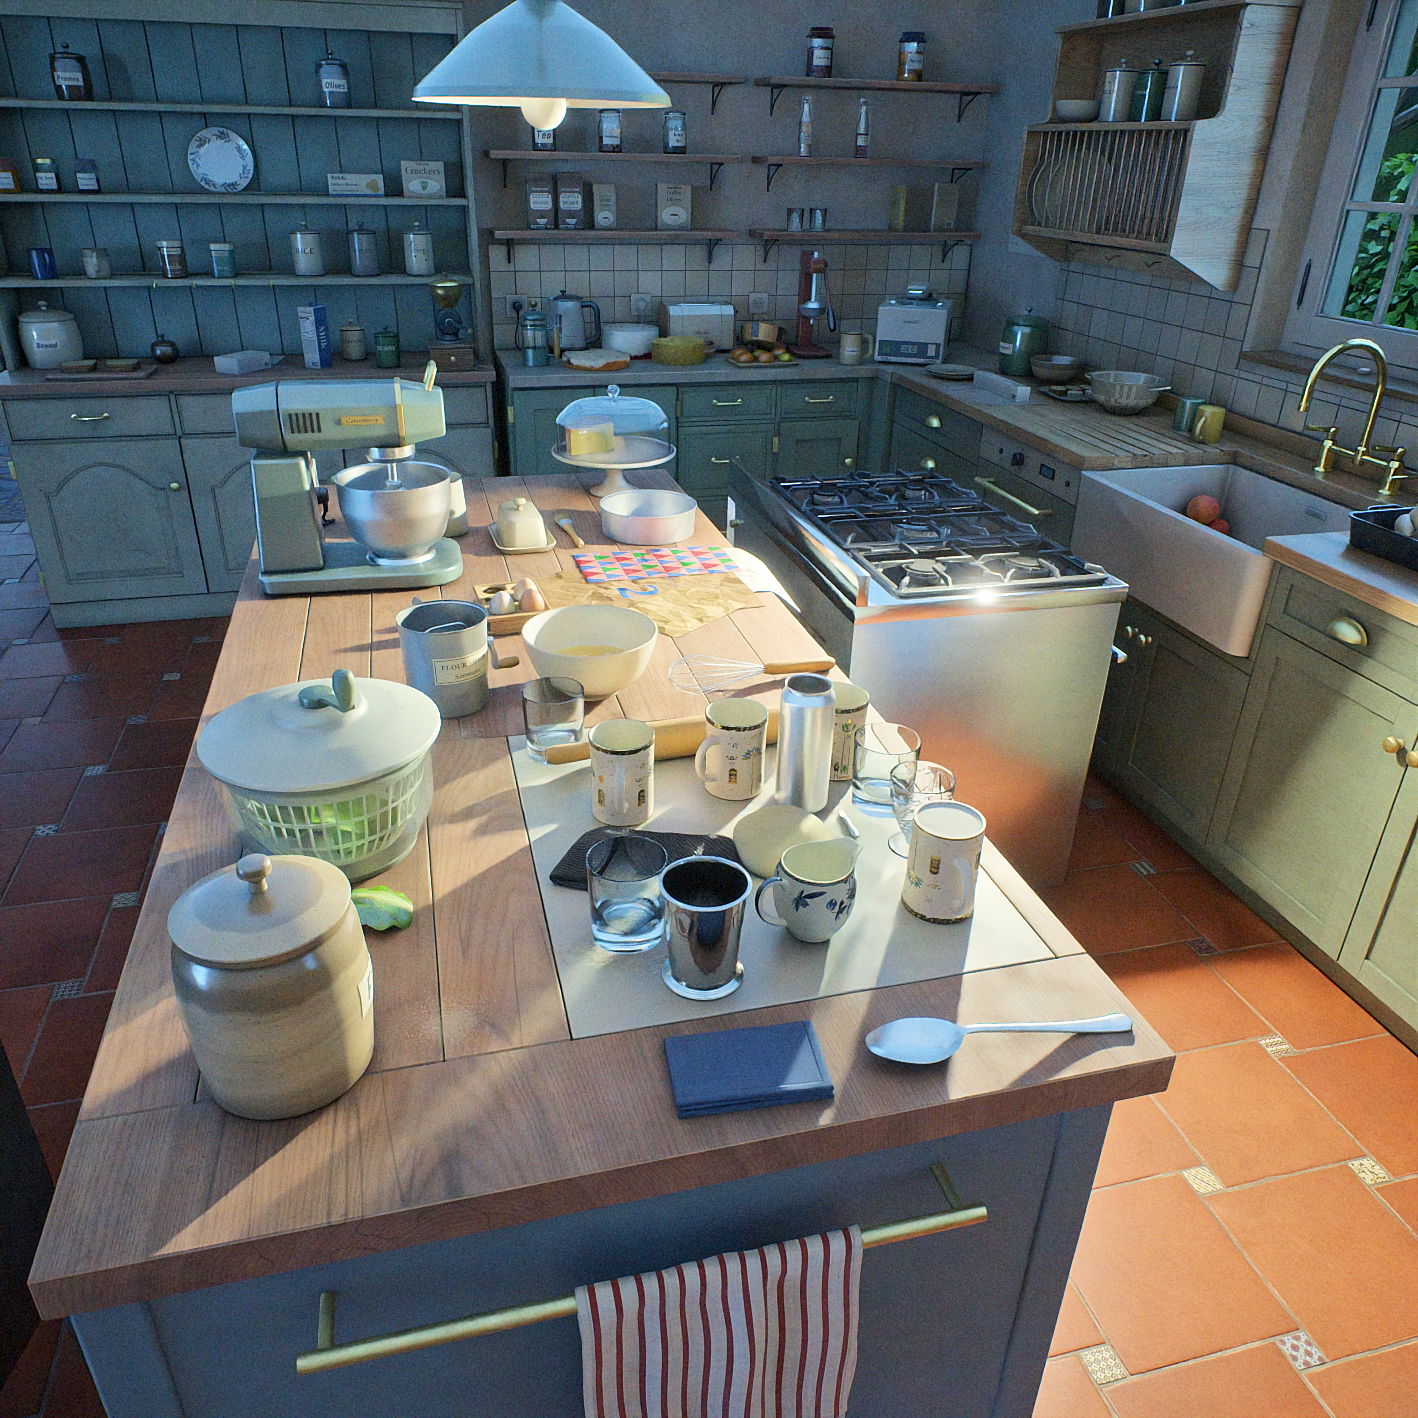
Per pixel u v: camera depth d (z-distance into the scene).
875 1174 1.020
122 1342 0.869
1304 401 2.727
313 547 1.977
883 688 2.220
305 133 4.000
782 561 2.585
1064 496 3.222
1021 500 3.469
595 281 4.483
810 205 4.587
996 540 2.465
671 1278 0.917
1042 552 2.358
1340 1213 1.942
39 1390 1.622
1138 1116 2.131
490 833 1.309
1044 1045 1.016
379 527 1.959
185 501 4.020
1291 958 2.563
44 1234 0.819
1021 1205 1.100
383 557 2.039
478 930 1.147
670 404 4.212
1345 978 2.457
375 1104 0.937
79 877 2.746
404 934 1.139
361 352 4.200
